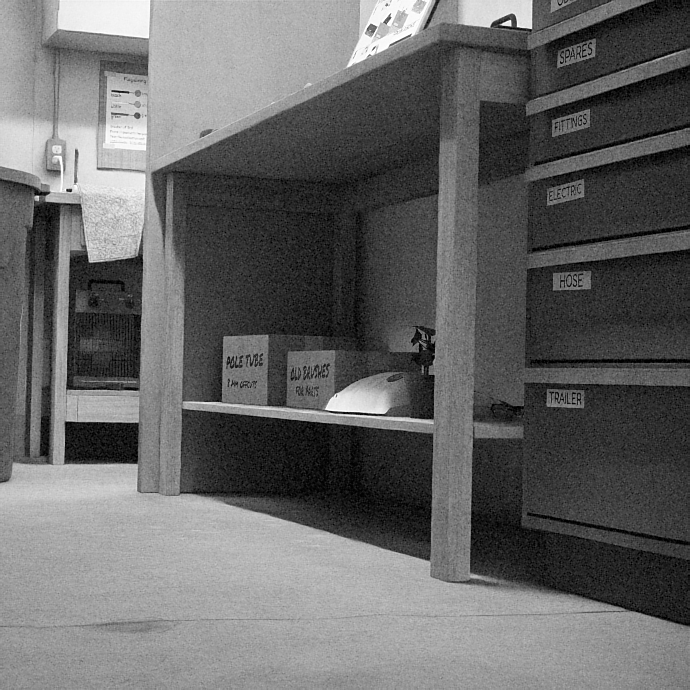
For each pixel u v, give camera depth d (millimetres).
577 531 2224
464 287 2397
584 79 2240
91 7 5435
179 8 4067
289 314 4168
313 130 3258
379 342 4051
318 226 4202
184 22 4072
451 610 2092
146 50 5703
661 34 2055
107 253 5122
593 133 2212
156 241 4036
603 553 2213
